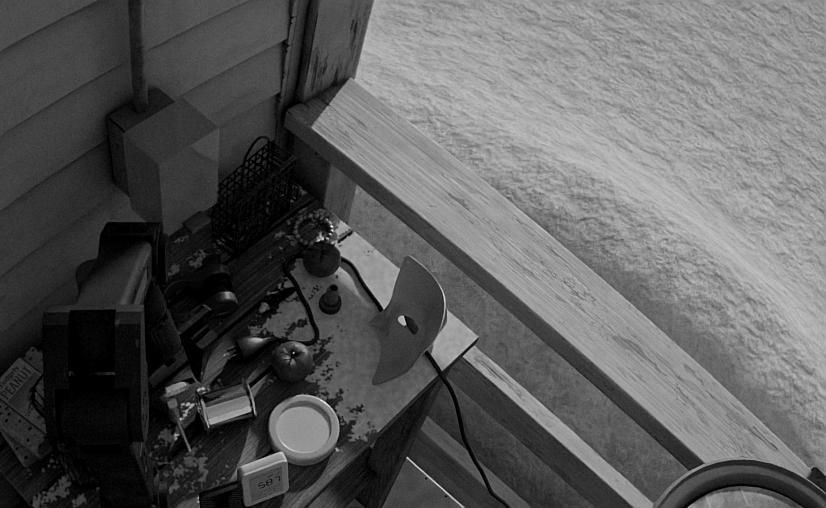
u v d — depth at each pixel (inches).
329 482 41.88
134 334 22.88
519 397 54.60
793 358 64.96
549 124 75.66
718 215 83.69
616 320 45.01
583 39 90.81
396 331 44.82
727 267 65.76
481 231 44.03
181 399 40.41
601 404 65.70
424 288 43.75
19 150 27.96
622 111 87.09
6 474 35.70
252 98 39.96
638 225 65.41
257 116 42.11
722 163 90.06
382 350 45.37
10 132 26.92
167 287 41.18
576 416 66.54
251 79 38.64
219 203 41.65
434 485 77.12
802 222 91.55
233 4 32.18
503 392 54.35
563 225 65.30
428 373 46.02
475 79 76.65
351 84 44.97
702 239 66.85
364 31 44.39
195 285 42.03
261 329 43.37
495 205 45.08
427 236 43.78
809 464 63.73
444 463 66.94
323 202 49.04
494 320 66.61
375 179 42.93
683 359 45.72
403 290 44.22
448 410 71.11
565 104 82.57
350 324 45.40
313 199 49.36
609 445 66.41
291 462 41.21
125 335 22.78
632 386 43.73
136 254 27.13
